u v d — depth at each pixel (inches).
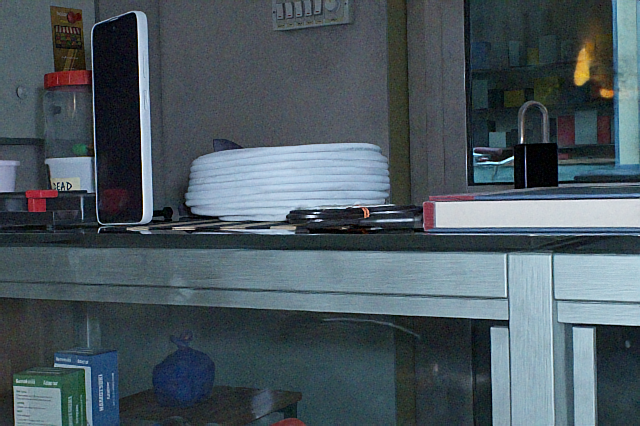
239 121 99.04
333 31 93.66
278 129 96.93
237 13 98.68
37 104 87.04
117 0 97.43
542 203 22.41
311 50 94.86
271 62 97.02
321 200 30.07
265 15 97.14
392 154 92.14
